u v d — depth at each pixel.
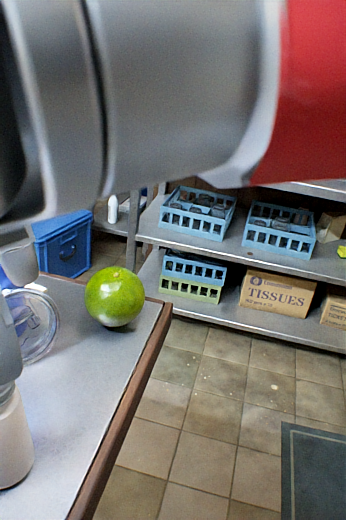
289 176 0.095
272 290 1.829
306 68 0.069
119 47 0.060
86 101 0.061
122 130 0.067
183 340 1.877
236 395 1.636
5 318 0.169
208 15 0.064
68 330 0.510
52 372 0.451
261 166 0.087
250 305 1.888
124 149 0.071
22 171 0.083
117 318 0.489
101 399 0.427
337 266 1.663
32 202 0.096
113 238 2.605
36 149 0.108
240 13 0.066
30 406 0.410
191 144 0.077
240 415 1.556
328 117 0.075
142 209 2.584
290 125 0.075
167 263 2.051
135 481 1.291
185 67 0.066
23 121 0.108
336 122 0.076
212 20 0.065
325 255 1.731
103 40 0.059
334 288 1.876
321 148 0.082
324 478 1.357
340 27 0.067
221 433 1.478
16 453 0.325
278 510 1.256
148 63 0.063
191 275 1.849
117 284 0.486
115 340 0.504
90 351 0.484
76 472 0.357
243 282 1.878
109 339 0.505
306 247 1.774
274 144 0.079
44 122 0.060
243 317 1.838
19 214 0.090
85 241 2.185
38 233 1.916
